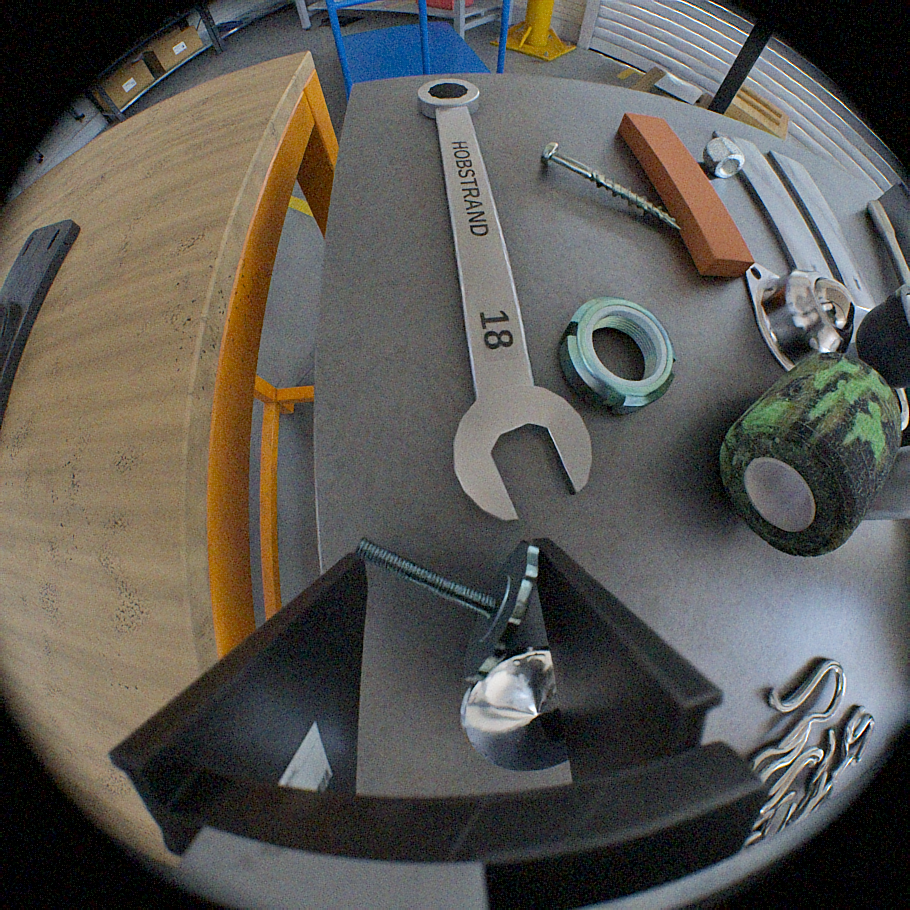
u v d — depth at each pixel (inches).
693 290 4.82
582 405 4.48
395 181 5.06
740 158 4.71
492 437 4.14
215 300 4.76
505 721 3.12
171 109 5.69
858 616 3.99
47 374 4.38
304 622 2.13
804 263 4.90
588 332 4.08
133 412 4.27
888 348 3.23
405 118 5.38
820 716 3.43
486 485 4.06
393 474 4.33
